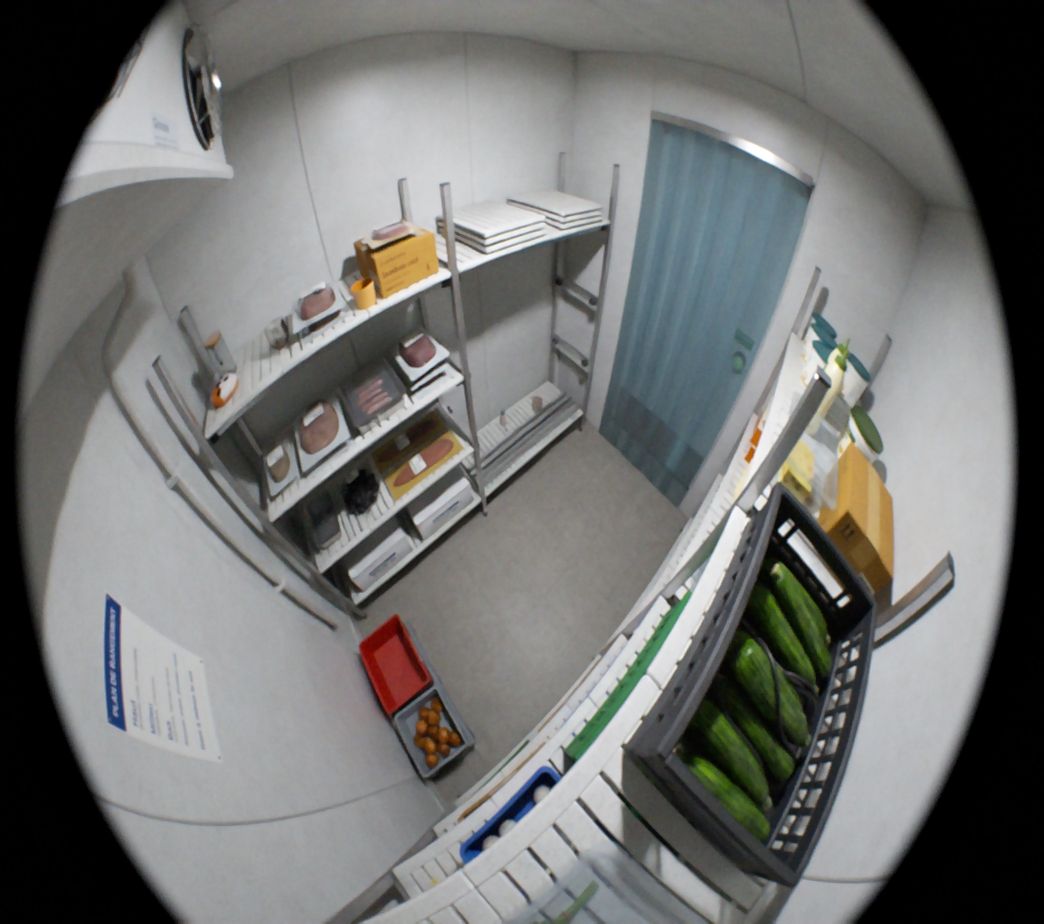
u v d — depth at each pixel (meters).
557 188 1.632
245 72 0.325
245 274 0.789
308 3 0.221
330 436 1.086
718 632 0.277
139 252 0.204
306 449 1.056
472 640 1.697
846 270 0.646
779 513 0.377
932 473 0.198
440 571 1.936
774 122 0.611
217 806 0.182
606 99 1.170
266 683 0.580
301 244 0.912
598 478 2.325
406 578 1.903
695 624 0.383
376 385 1.316
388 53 0.676
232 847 0.147
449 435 1.737
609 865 0.215
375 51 0.640
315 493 1.521
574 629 1.724
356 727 0.949
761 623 0.331
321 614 1.183
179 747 0.177
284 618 0.888
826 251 0.699
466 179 1.255
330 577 1.705
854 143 0.337
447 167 1.159
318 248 0.974
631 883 0.195
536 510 2.184
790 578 0.321
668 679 0.346
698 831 0.224
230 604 0.588
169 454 0.495
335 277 1.095
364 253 0.915
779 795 0.200
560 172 1.542
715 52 0.526
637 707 0.330
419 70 0.797
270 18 0.183
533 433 2.256
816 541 0.320
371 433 1.183
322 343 0.827
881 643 0.226
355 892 0.318
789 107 0.511
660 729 0.239
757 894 0.117
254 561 0.796
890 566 0.249
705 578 0.421
